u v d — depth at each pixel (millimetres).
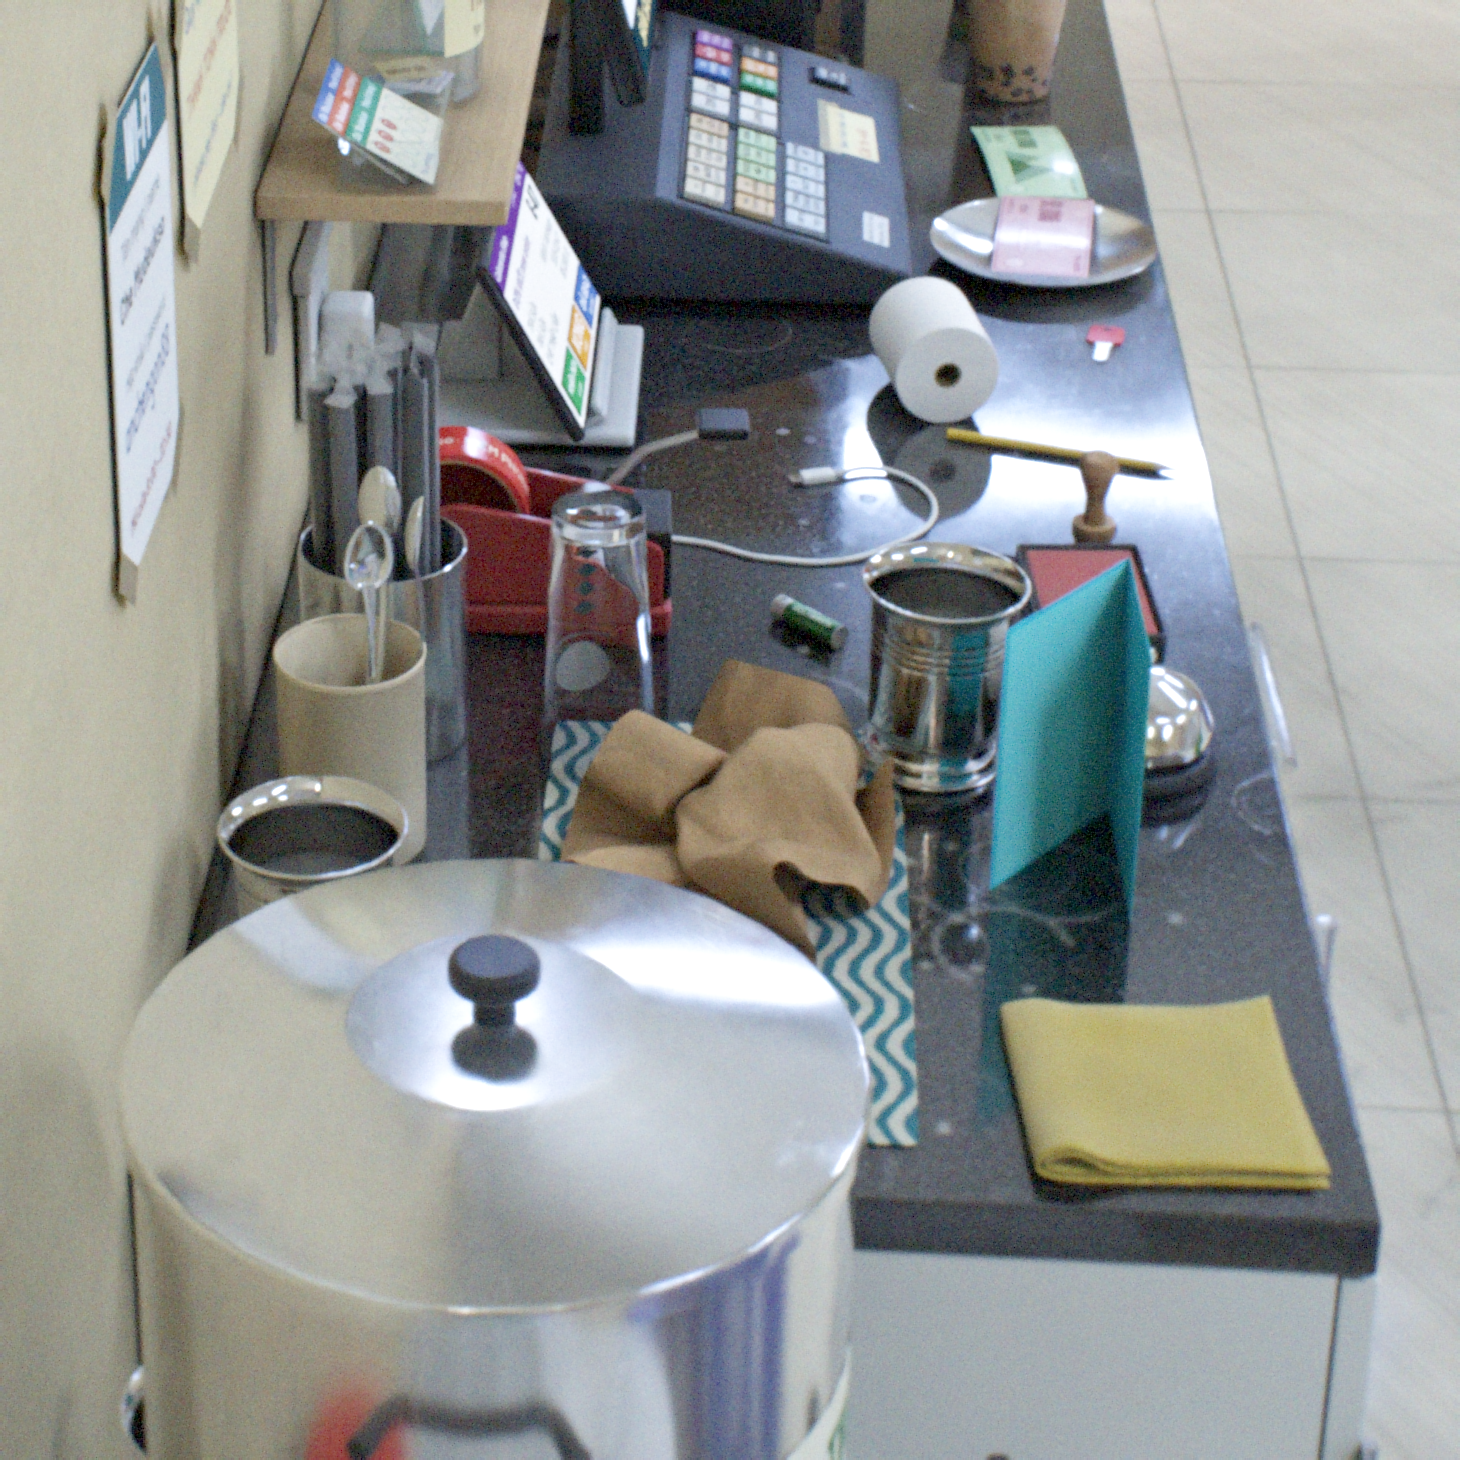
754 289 2489
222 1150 1190
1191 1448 1667
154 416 1633
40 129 1376
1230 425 4377
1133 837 1811
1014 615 1912
